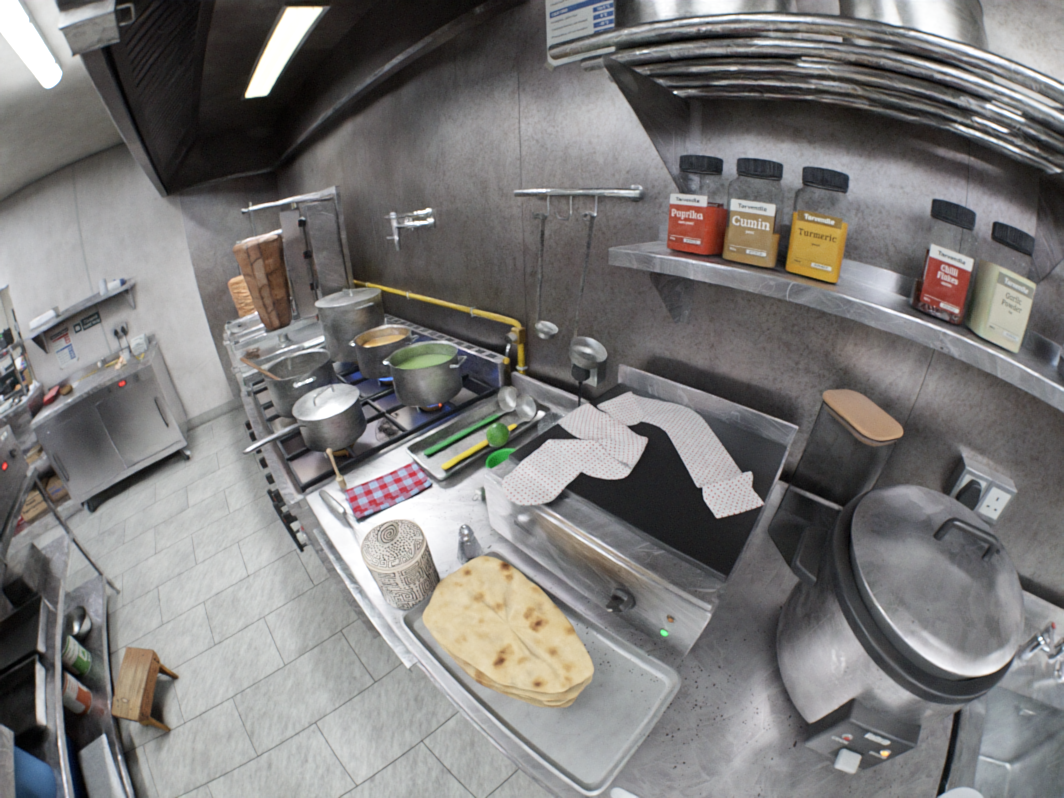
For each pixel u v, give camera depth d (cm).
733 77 41.1
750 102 49.0
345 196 167.9
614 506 54.9
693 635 42.7
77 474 146.0
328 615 137.6
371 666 119.9
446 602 51.8
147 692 69.9
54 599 59.4
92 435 154.7
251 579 147.7
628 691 44.3
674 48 34.3
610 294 89.1
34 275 109.3
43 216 99.6
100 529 150.4
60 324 142.9
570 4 58.3
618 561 47.9
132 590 121.7
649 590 45.4
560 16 61.5
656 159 66.8
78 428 144.1
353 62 119.3
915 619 22.8
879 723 21.9
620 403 79.3
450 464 89.1
